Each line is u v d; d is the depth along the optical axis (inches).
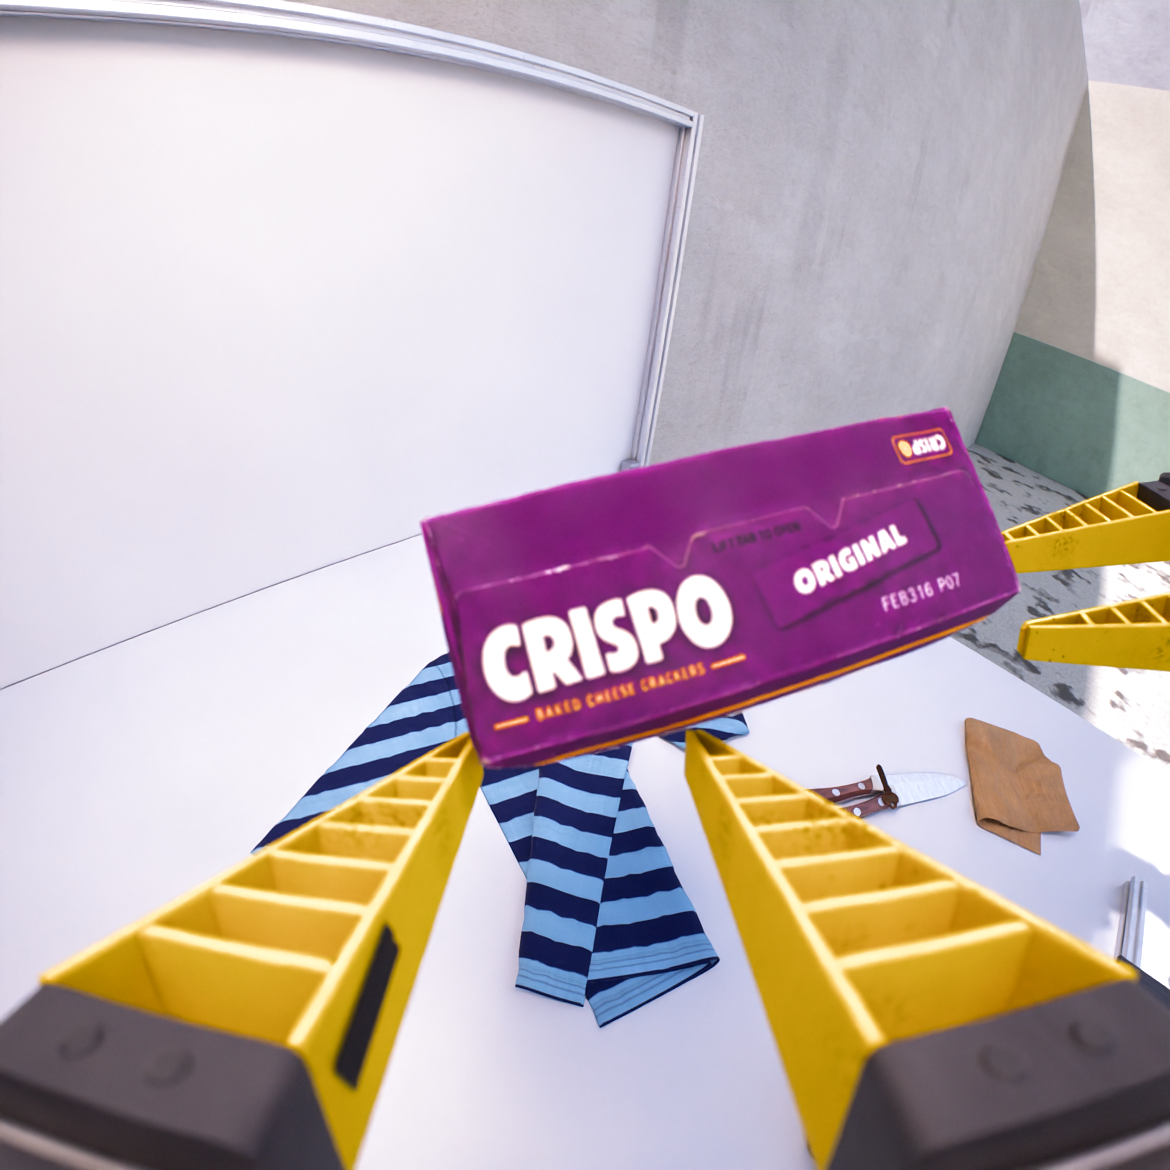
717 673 5.15
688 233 46.15
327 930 2.78
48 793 17.29
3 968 11.89
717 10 34.42
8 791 16.83
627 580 5.31
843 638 5.28
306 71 18.06
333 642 27.11
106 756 19.35
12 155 12.88
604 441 44.03
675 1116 12.27
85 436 19.66
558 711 5.02
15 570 19.52
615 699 5.06
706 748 5.90
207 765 20.13
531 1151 11.30
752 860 3.50
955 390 141.12
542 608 5.22
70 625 22.45
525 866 18.76
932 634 5.53
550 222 30.67
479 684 5.03
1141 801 21.83
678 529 5.48
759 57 39.69
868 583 5.42
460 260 28.32
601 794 21.40
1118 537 7.76
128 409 20.55
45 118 12.98
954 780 22.91
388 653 26.98
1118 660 6.02
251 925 2.79
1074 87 112.51
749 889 3.51
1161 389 141.80
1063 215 146.05
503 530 5.41
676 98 37.26
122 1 11.96
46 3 10.61
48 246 15.25
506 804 20.82
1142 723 72.16
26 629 20.83
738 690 5.15
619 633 5.20
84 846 16.03
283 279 22.66
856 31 45.19
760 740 24.74
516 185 27.89
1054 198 145.51
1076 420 168.57
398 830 3.80
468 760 5.47
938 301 99.32
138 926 2.30
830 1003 2.09
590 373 39.38
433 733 23.23
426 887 3.72
